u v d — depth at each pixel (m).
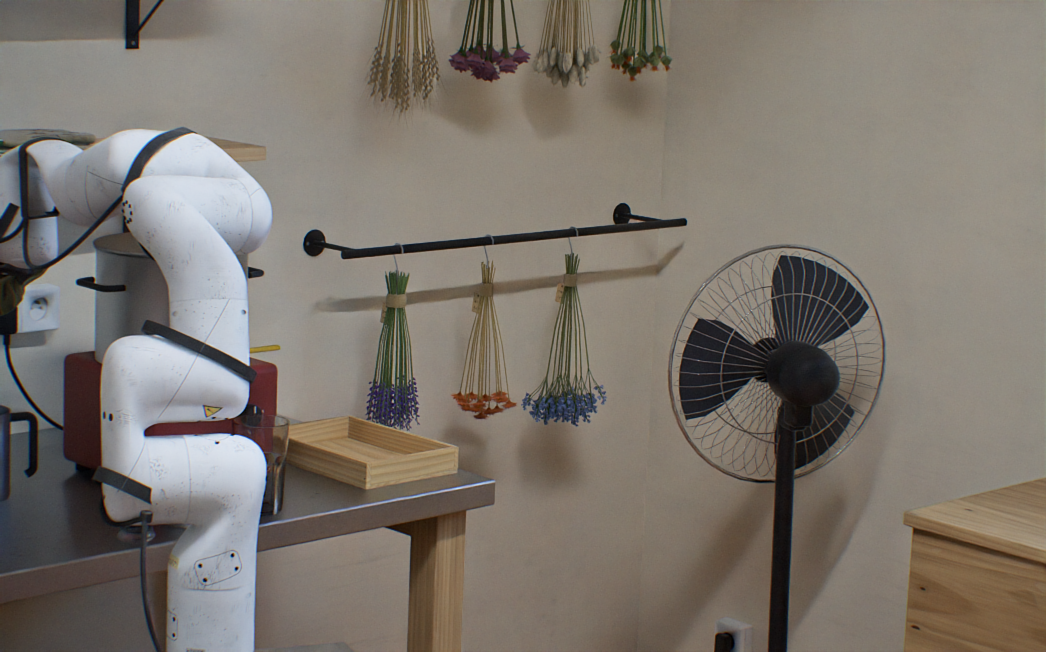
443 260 4.286
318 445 3.690
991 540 3.578
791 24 4.380
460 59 4.059
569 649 4.681
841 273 4.347
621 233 4.599
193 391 2.510
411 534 3.560
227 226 2.607
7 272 3.017
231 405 2.536
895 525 4.308
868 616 4.373
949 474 4.209
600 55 4.483
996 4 4.047
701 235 4.591
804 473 4.095
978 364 4.142
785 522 4.039
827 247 4.365
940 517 3.668
